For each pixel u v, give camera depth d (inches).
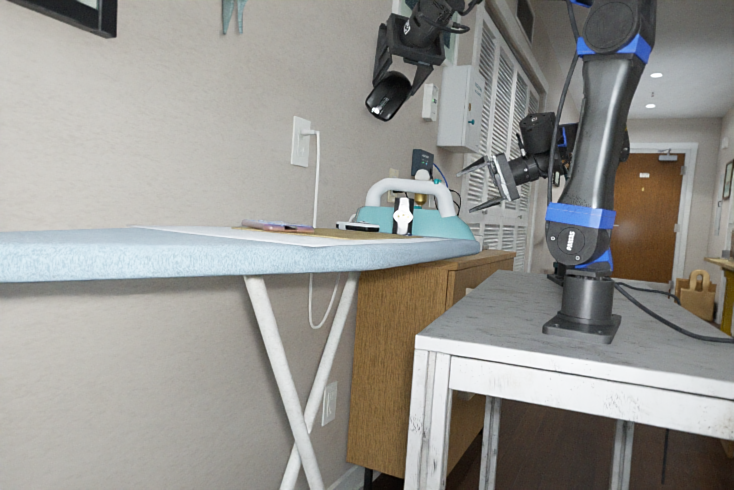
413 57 36.11
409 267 61.97
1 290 28.05
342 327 38.78
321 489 33.06
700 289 242.22
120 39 32.97
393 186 49.25
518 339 23.84
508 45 134.71
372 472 67.62
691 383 19.93
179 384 39.97
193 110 38.76
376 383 64.13
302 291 54.23
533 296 38.67
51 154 29.73
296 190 51.61
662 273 292.91
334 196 58.41
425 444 23.57
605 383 20.93
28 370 29.71
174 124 37.29
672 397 20.21
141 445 37.30
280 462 53.46
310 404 36.40
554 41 182.01
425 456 23.58
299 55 50.10
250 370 47.62
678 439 96.75
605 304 26.86
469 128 87.07
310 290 50.91
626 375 20.61
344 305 39.23
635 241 298.12
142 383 36.84
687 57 190.63
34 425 30.33
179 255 18.26
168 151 37.02
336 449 64.40
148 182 35.72
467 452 84.16
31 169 28.84
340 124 58.20
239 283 45.13
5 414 28.86
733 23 158.90
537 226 195.97
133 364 36.00
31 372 29.87
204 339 41.92
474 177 116.78
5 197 27.81
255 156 45.54
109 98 32.62
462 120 85.32
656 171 293.12
